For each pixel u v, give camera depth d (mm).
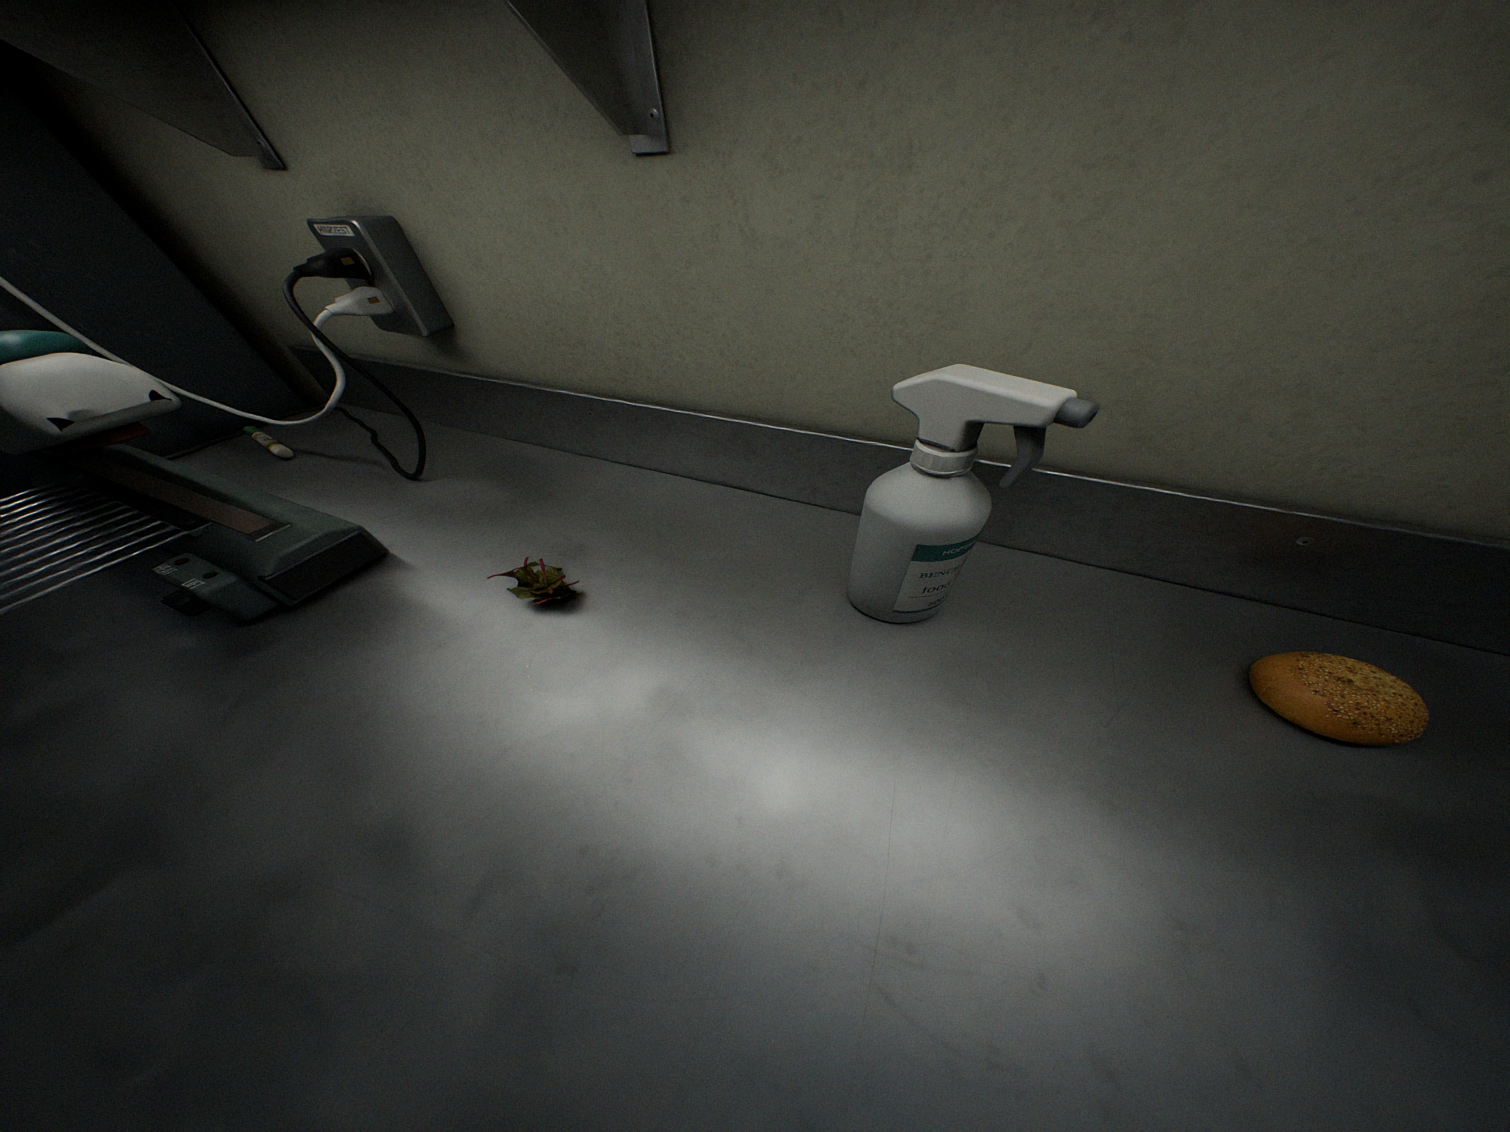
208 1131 188
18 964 230
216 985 222
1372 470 295
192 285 609
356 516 512
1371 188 214
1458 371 247
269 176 471
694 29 264
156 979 224
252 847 266
